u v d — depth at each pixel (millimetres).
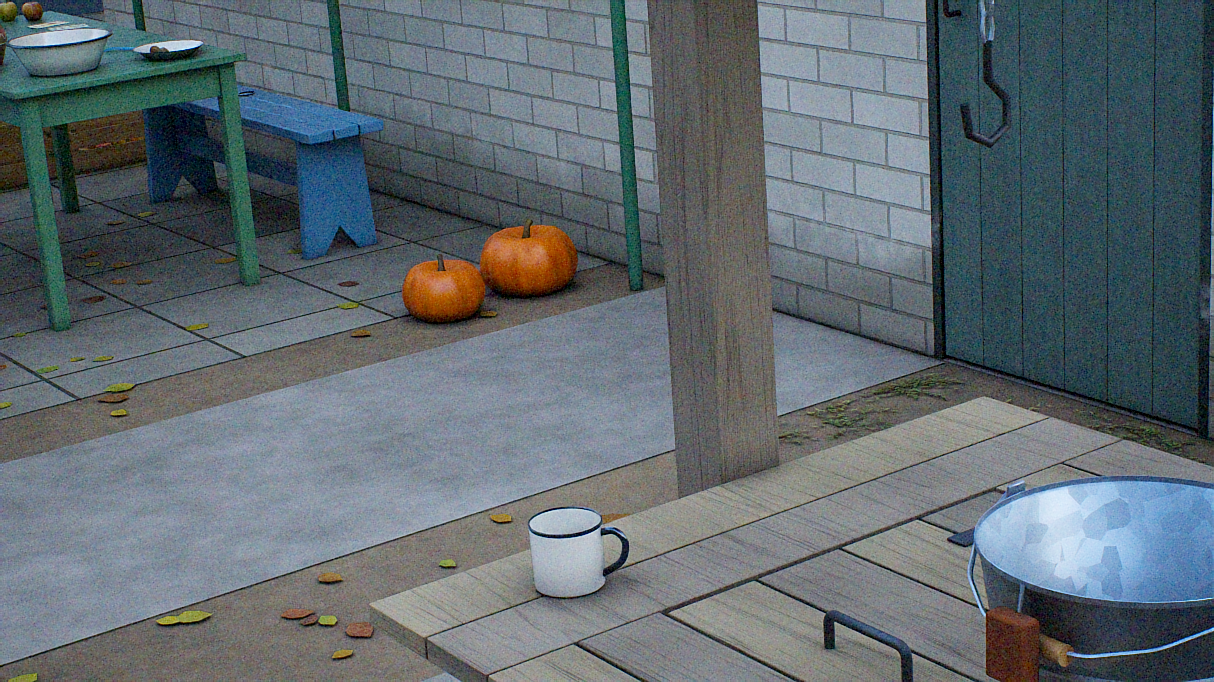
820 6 5705
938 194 5500
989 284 5433
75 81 6330
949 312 5579
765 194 2717
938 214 5516
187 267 7103
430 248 7120
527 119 7018
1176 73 4788
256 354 6117
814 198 5909
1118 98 4943
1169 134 4844
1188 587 1966
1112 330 5124
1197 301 4889
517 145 7105
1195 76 4746
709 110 2636
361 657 4151
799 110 5875
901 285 5696
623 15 6231
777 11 5855
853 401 5377
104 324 6513
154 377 5963
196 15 8926
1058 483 1969
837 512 2647
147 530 4858
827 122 5791
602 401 5500
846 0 5616
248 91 7656
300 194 7045
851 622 2245
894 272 5707
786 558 2522
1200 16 4697
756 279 2737
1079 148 5077
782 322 6048
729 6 2622
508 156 7167
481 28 7121
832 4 5664
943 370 5560
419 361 5935
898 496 2683
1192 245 4863
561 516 2512
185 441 5427
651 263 6625
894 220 5660
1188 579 1965
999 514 1929
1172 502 1962
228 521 4877
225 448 5355
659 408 5417
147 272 7076
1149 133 4891
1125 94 4923
